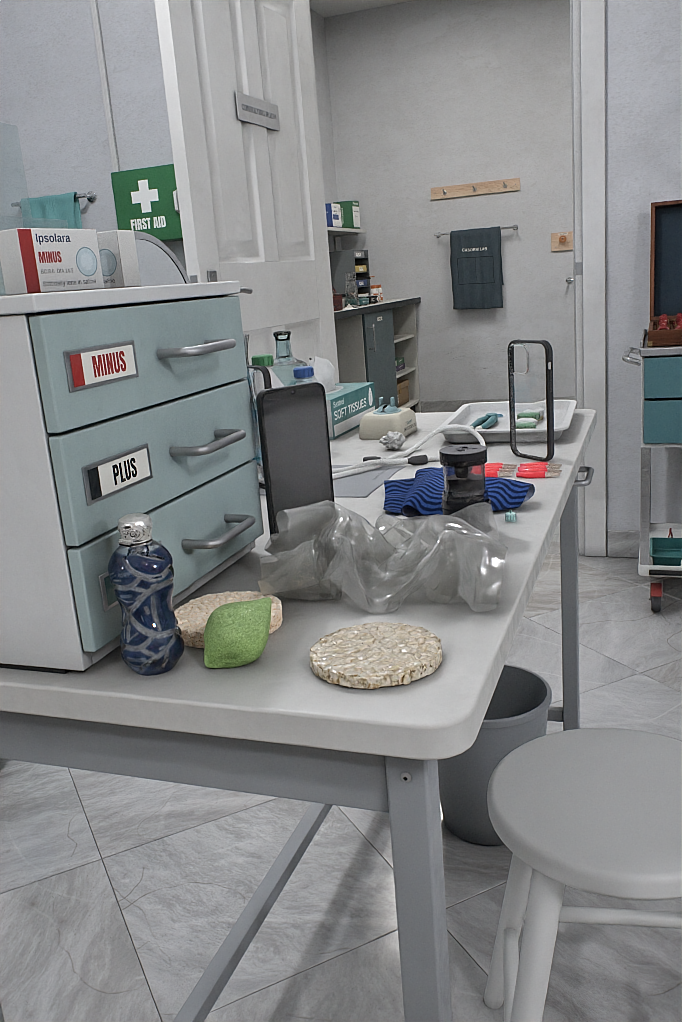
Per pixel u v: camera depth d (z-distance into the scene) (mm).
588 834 906
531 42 5659
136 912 1501
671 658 2277
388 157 6155
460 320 6285
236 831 1702
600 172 2771
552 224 5906
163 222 3208
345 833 1668
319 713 556
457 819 1609
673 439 2410
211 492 791
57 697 626
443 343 6370
